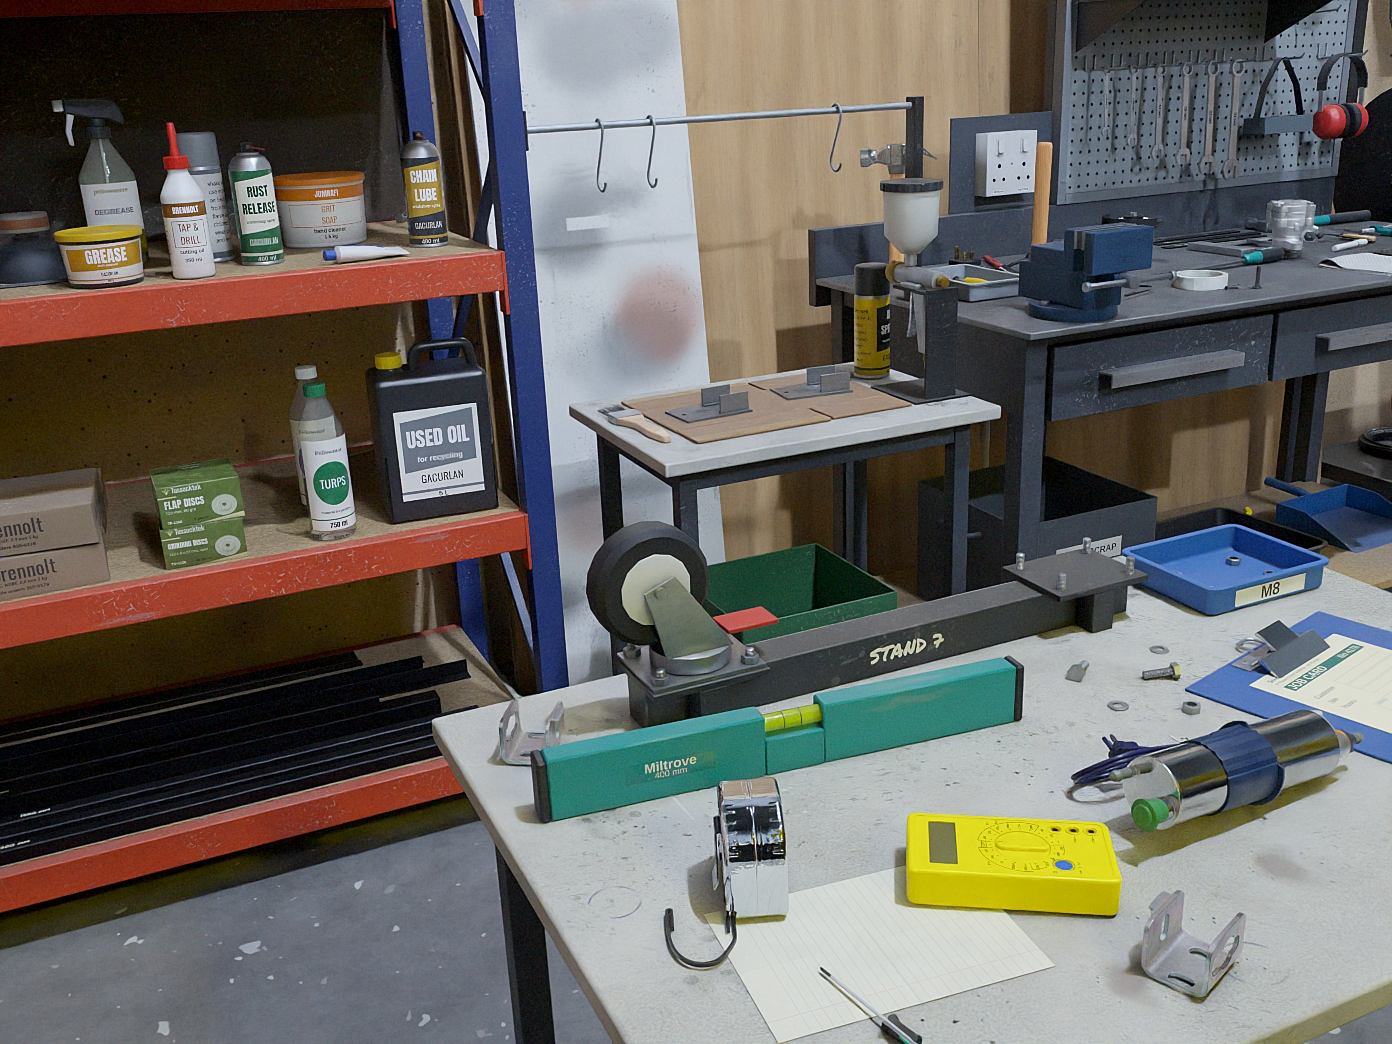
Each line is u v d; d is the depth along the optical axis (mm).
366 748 2335
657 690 1050
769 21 2773
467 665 2699
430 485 2220
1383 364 4019
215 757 2329
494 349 2685
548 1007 1186
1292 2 2996
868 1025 751
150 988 2015
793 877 889
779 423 2100
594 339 2683
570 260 2634
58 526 1974
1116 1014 751
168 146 2402
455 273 2080
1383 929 812
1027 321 2257
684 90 2729
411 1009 1945
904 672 1172
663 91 2653
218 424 2632
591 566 1046
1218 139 3115
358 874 2277
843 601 2452
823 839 930
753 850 826
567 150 2593
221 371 2606
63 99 2020
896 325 2648
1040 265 2294
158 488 2023
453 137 2667
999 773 1004
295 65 2452
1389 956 788
